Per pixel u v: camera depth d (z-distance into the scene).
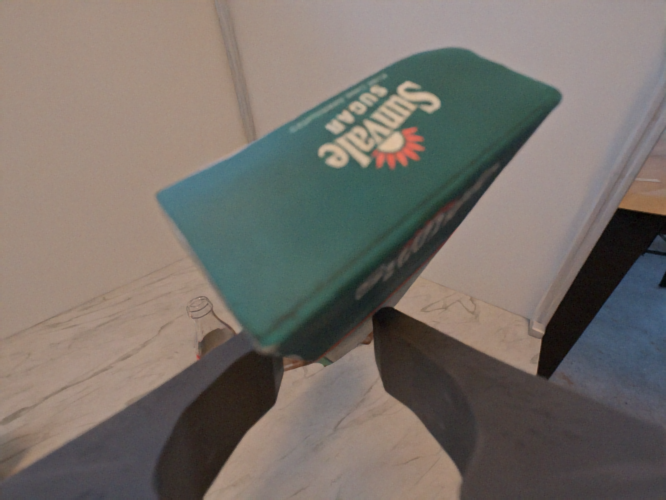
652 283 1.590
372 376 0.366
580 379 1.101
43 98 0.408
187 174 0.604
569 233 0.351
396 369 0.086
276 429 0.314
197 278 0.583
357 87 0.061
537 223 0.369
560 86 0.294
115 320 0.482
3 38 0.365
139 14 0.462
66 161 0.448
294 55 0.500
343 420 0.319
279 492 0.264
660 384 1.071
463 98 0.059
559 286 0.375
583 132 0.299
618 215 0.598
